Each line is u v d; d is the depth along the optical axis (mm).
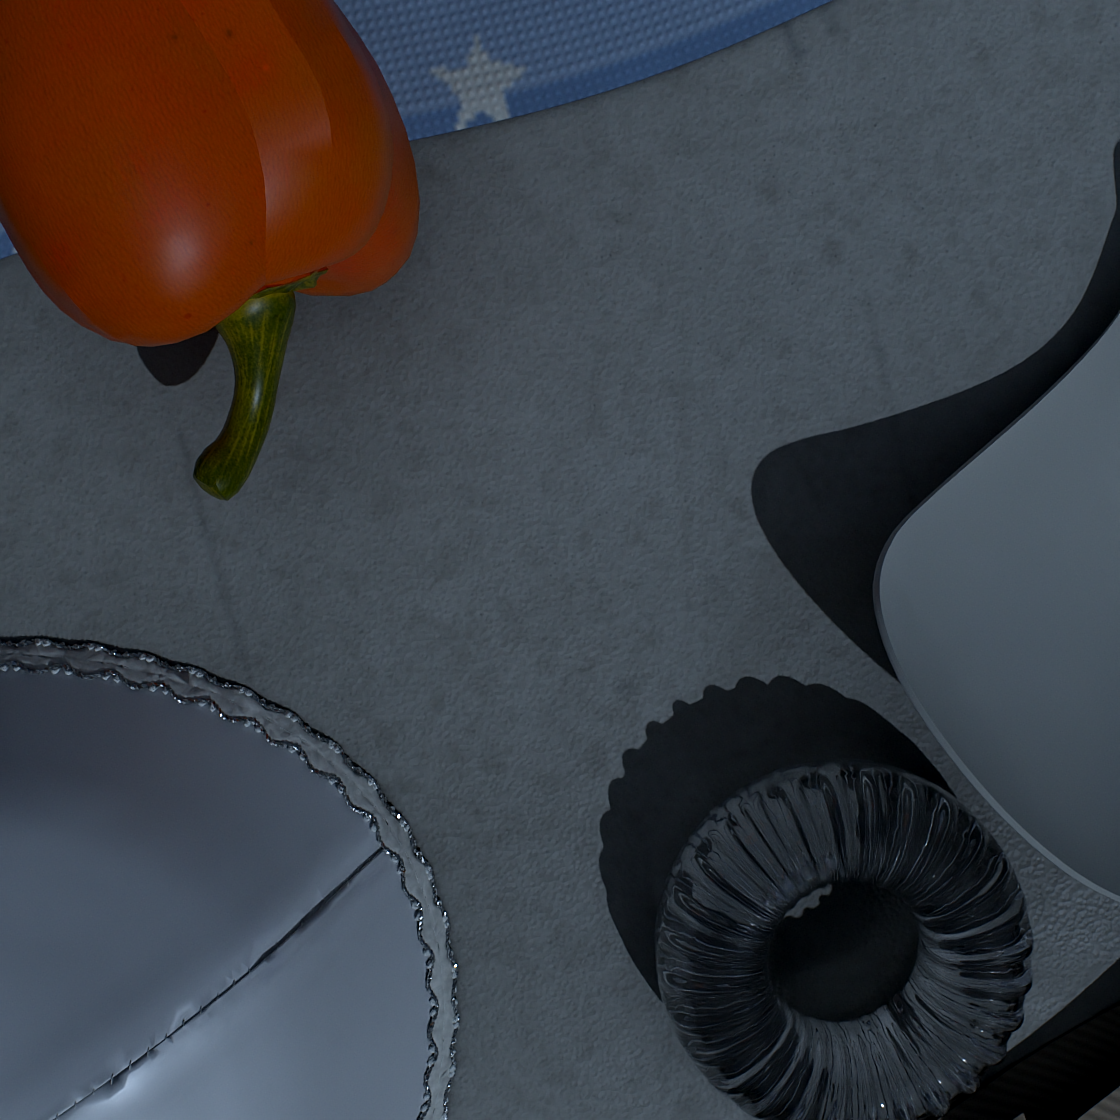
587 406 305
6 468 304
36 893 273
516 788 312
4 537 305
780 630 310
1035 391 307
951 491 291
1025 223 304
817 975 317
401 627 309
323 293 286
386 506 306
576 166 301
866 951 317
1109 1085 319
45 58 222
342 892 296
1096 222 304
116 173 226
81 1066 263
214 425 304
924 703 272
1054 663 299
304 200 240
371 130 244
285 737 305
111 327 239
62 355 302
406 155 272
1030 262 304
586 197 301
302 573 307
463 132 300
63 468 304
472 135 300
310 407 304
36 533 305
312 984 285
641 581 309
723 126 301
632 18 297
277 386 274
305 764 305
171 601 307
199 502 305
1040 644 299
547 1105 319
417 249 302
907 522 286
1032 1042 319
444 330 303
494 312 303
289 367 303
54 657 304
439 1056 313
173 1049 267
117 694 301
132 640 308
